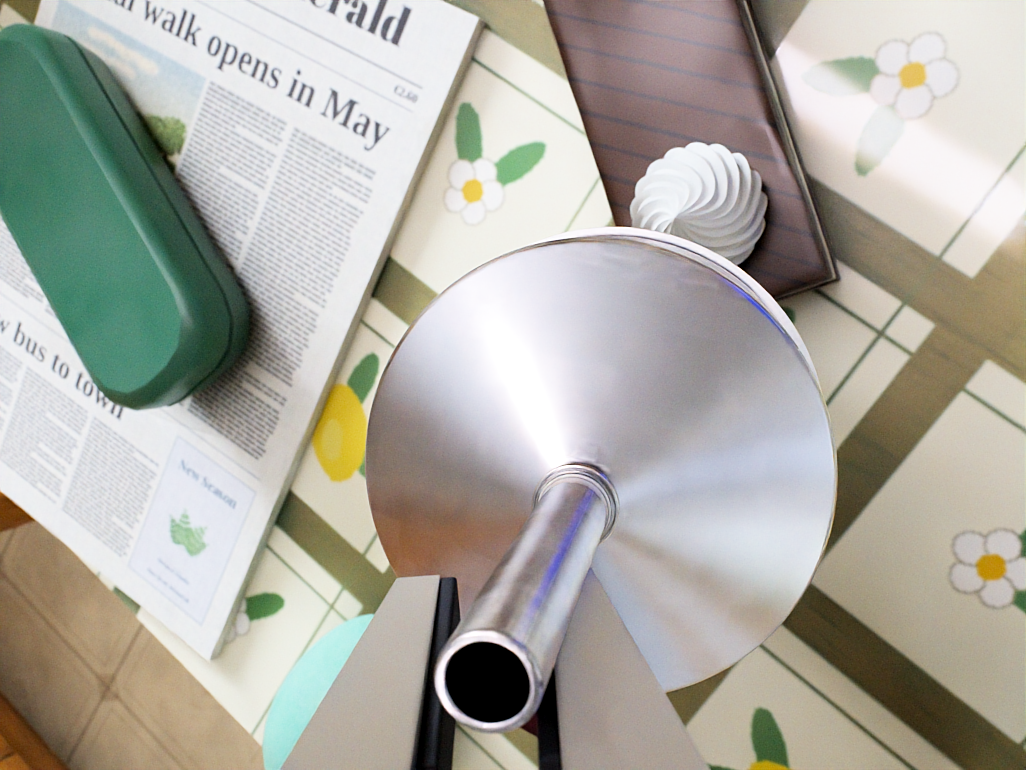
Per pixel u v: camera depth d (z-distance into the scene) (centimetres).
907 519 28.0
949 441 27.4
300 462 36.8
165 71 37.0
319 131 34.4
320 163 34.5
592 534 11.1
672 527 13.1
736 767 30.8
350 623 32.6
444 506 14.1
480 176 32.6
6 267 41.5
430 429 14.1
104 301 34.2
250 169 35.8
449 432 13.9
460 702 8.0
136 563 40.0
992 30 26.1
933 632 28.0
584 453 12.9
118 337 34.1
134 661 145.6
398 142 33.1
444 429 13.9
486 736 34.5
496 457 13.4
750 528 13.4
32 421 41.7
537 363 13.4
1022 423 26.6
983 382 26.9
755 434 13.3
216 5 35.8
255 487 37.0
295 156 34.9
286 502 37.5
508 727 7.8
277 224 35.5
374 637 9.7
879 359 28.0
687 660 14.3
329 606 36.9
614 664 9.0
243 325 35.1
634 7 25.8
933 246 27.1
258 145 35.6
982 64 26.2
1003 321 26.7
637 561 13.2
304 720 30.7
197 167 36.8
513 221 32.3
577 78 26.6
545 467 13.0
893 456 28.2
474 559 14.1
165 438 38.7
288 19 34.5
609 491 12.7
